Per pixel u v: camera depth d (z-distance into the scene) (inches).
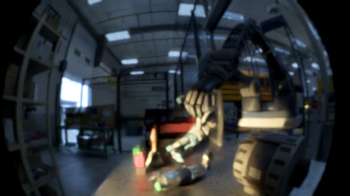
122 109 529.01
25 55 19.14
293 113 17.30
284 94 20.38
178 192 13.07
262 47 19.37
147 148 34.42
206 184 14.37
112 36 218.30
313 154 30.15
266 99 344.27
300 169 5.19
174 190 13.58
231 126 118.63
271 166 7.28
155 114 35.90
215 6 23.05
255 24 16.95
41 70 36.56
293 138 6.98
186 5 147.86
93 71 270.09
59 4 93.09
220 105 33.38
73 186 58.13
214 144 35.61
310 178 5.93
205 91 12.54
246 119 28.36
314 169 6.78
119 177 16.46
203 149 31.45
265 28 31.18
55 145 139.54
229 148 29.75
